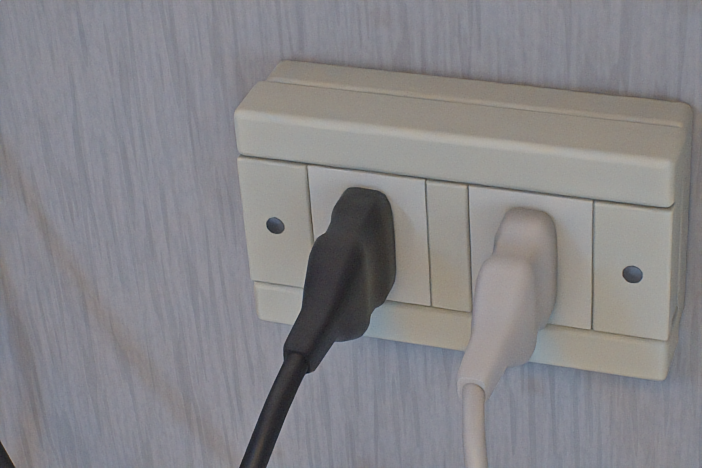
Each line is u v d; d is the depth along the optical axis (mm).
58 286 610
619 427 565
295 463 619
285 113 498
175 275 590
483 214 493
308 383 597
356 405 596
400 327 524
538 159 477
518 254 472
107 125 565
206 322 597
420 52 514
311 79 515
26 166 586
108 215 586
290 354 463
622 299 493
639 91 498
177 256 586
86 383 631
